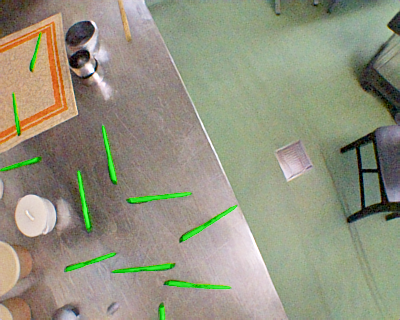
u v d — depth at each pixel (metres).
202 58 1.698
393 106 1.602
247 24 1.761
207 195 0.589
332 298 1.330
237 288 0.539
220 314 0.526
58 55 0.683
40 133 0.633
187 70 1.679
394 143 1.088
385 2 1.821
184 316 0.526
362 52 1.707
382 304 1.309
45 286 0.542
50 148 0.622
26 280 0.546
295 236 1.430
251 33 1.741
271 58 1.691
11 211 0.586
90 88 0.657
